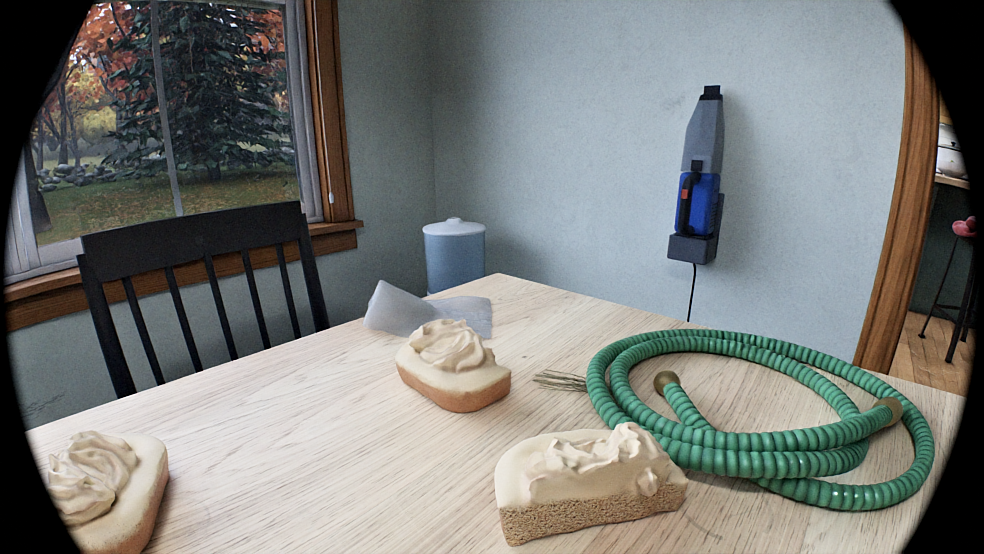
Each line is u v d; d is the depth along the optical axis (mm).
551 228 1264
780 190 838
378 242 1451
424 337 415
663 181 1006
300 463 314
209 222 707
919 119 621
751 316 938
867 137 706
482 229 1254
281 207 794
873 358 765
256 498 278
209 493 279
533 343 507
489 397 378
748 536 244
